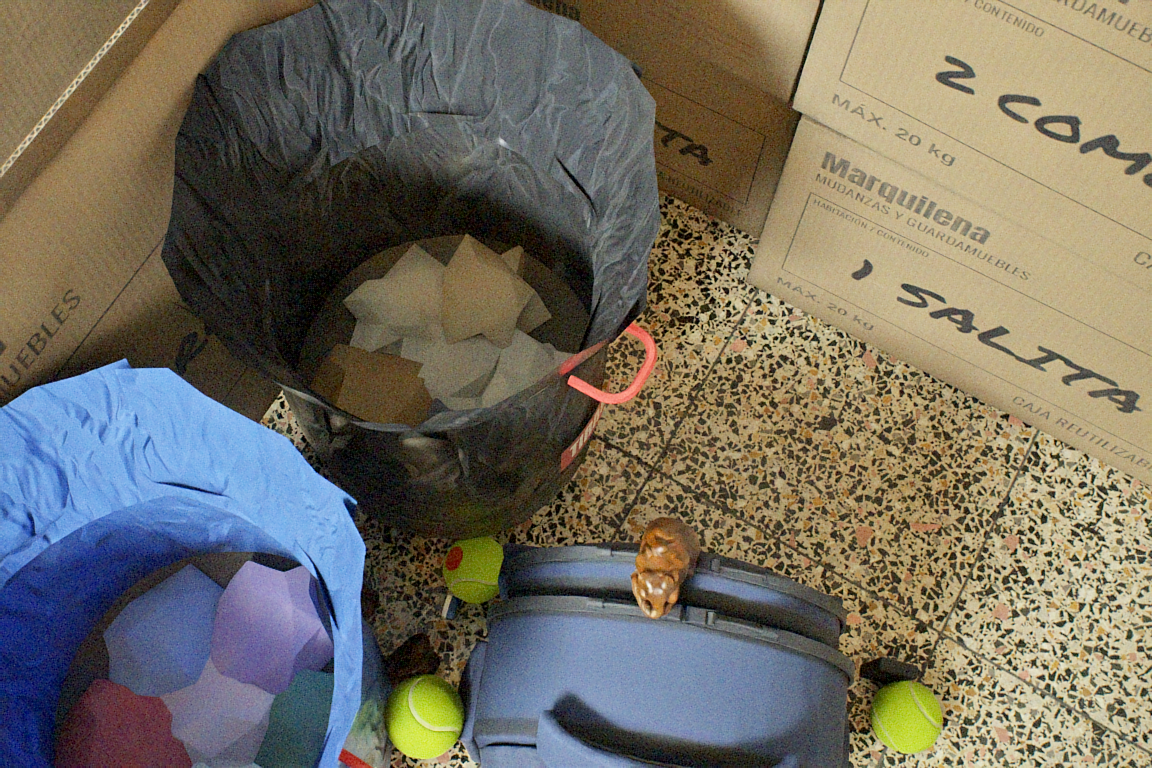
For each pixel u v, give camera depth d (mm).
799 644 983
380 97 1124
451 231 1369
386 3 1049
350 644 921
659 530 955
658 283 1522
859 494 1422
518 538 1413
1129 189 1026
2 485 961
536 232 1315
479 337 1310
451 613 1355
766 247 1424
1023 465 1430
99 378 914
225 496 1019
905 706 1277
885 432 1448
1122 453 1389
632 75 992
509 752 996
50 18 1022
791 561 1397
